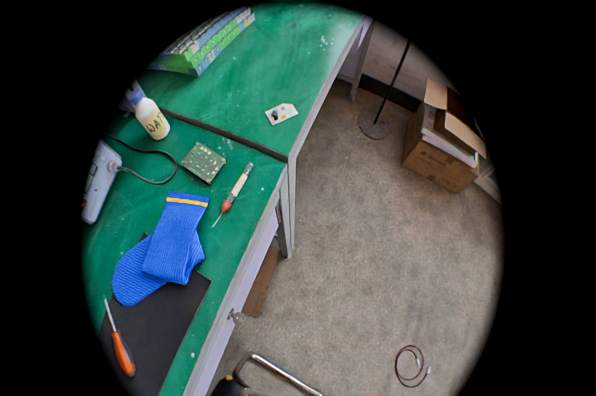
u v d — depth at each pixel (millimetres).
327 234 1166
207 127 388
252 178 358
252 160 367
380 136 1322
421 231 1169
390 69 1209
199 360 295
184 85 407
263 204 346
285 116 375
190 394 308
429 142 1036
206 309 306
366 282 1101
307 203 1212
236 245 330
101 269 320
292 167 417
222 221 340
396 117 1374
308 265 1124
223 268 321
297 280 1105
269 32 451
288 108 382
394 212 1197
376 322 1051
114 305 302
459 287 1087
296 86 399
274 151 362
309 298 1083
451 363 986
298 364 1005
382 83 1320
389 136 1331
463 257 1129
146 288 304
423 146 1056
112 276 317
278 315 1063
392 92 1340
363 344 1026
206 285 311
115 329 282
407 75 1181
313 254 1139
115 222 341
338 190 1231
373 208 1203
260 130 371
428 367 987
